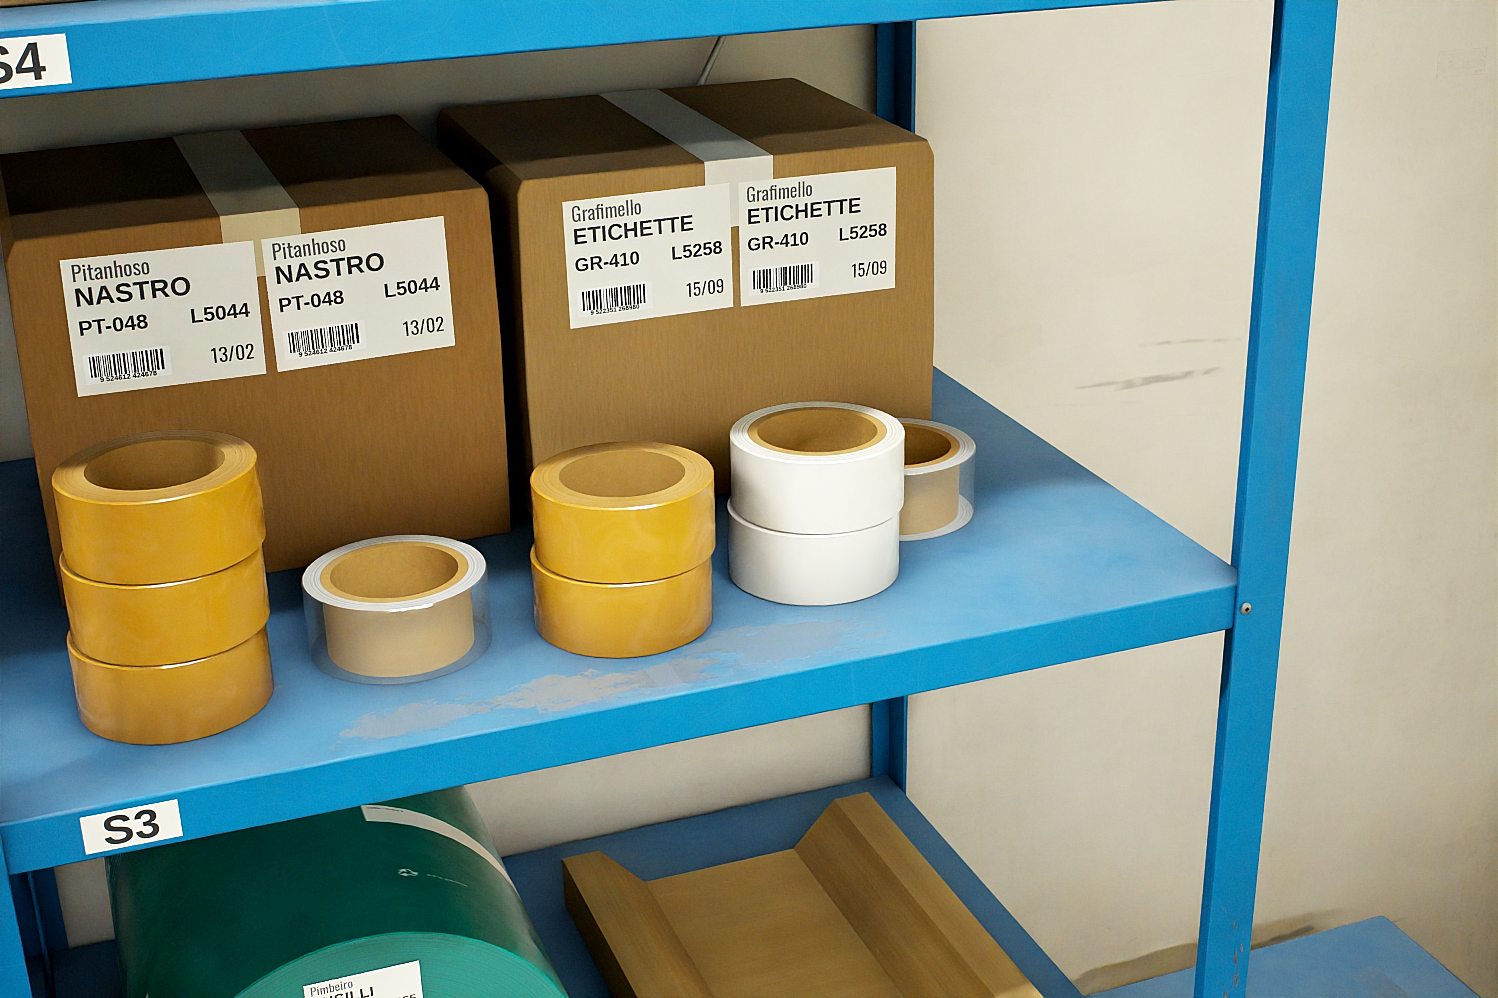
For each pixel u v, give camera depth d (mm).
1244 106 1794
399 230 1240
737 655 1168
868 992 1569
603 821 1819
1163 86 1757
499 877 1337
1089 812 2028
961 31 1667
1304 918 2200
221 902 1243
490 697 1125
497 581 1271
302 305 1234
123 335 1199
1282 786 2115
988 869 2006
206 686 1078
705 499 1164
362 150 1361
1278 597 1257
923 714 1907
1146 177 1784
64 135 1439
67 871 1645
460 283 1268
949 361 1778
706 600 1193
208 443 1107
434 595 1141
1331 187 1861
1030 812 1999
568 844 1790
